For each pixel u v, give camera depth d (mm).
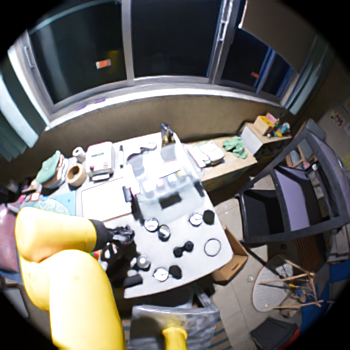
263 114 999
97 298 51
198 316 270
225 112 859
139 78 519
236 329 414
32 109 251
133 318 246
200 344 158
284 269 740
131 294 247
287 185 609
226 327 457
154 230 376
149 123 746
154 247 346
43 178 331
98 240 174
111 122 625
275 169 672
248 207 1005
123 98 536
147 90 594
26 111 218
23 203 320
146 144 575
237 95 728
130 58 394
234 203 1226
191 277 297
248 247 963
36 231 64
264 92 802
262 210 990
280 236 499
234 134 1185
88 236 151
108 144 465
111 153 466
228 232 845
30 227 59
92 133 624
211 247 354
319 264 602
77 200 397
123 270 292
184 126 877
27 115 231
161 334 200
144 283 276
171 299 540
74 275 53
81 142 634
